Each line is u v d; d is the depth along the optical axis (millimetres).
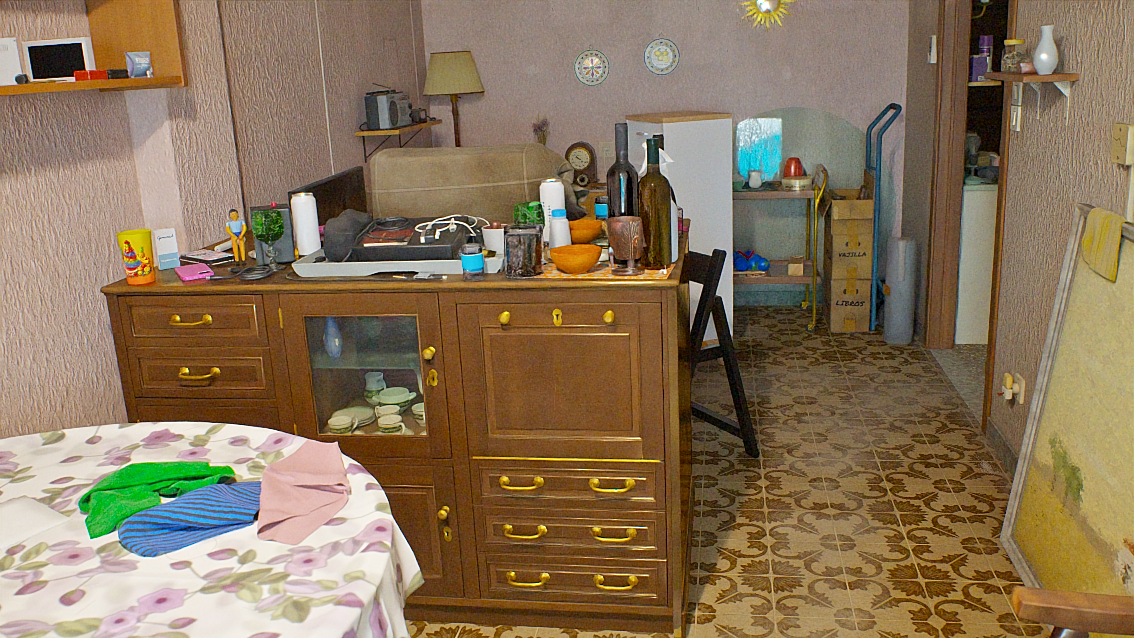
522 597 2403
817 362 4390
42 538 1418
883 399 3892
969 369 4189
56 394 2366
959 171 4260
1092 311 2340
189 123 2758
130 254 2325
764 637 2356
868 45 4973
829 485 3156
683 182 4108
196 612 1203
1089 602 1314
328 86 4036
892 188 5147
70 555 1363
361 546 1342
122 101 2636
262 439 1754
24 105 2255
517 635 2419
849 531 2849
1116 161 2225
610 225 2122
